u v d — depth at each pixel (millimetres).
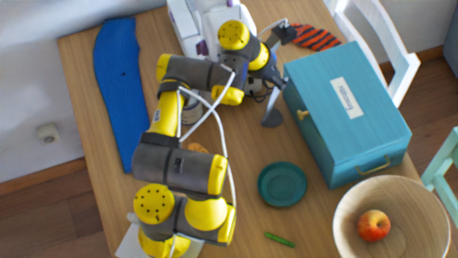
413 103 2727
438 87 2763
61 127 2393
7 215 2536
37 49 2025
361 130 1633
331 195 1708
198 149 1741
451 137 1683
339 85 1703
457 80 2777
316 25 1993
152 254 1605
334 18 2127
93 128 1839
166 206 1475
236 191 1725
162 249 1585
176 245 1593
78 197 2567
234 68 1373
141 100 1869
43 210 2543
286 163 1731
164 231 1498
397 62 1847
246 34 1374
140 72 1929
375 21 1931
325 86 1703
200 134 1816
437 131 2655
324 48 1937
